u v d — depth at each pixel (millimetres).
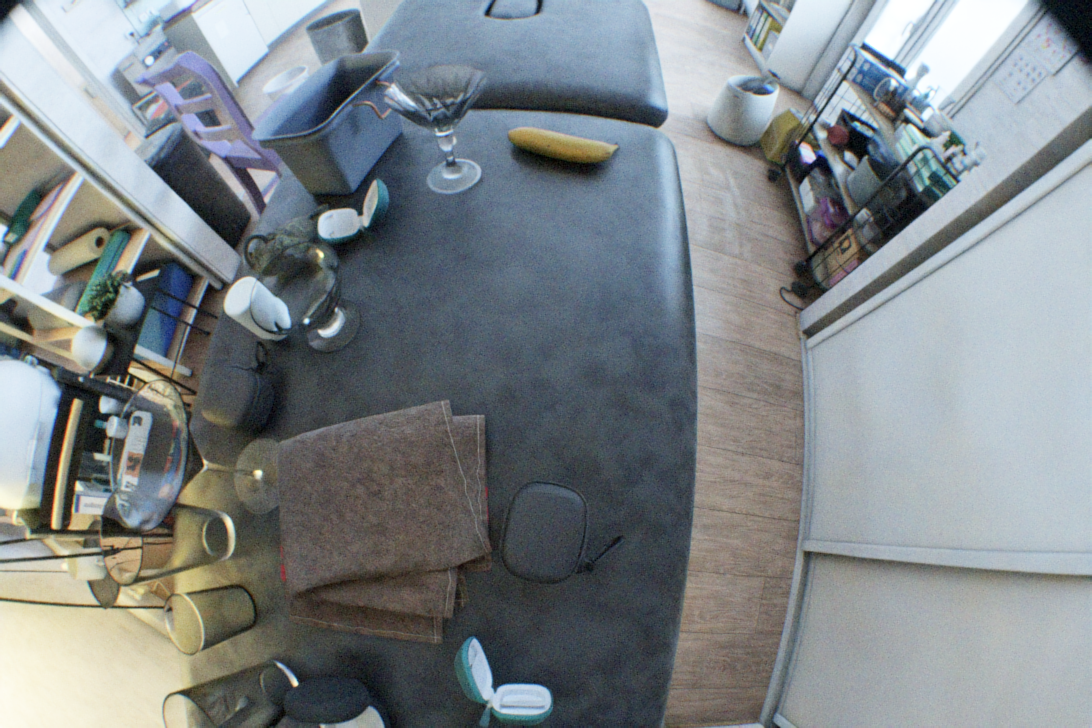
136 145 1459
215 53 1055
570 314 393
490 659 351
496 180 418
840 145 857
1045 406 268
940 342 556
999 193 258
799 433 1128
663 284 404
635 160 429
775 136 1187
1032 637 242
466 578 361
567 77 452
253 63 1441
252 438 376
